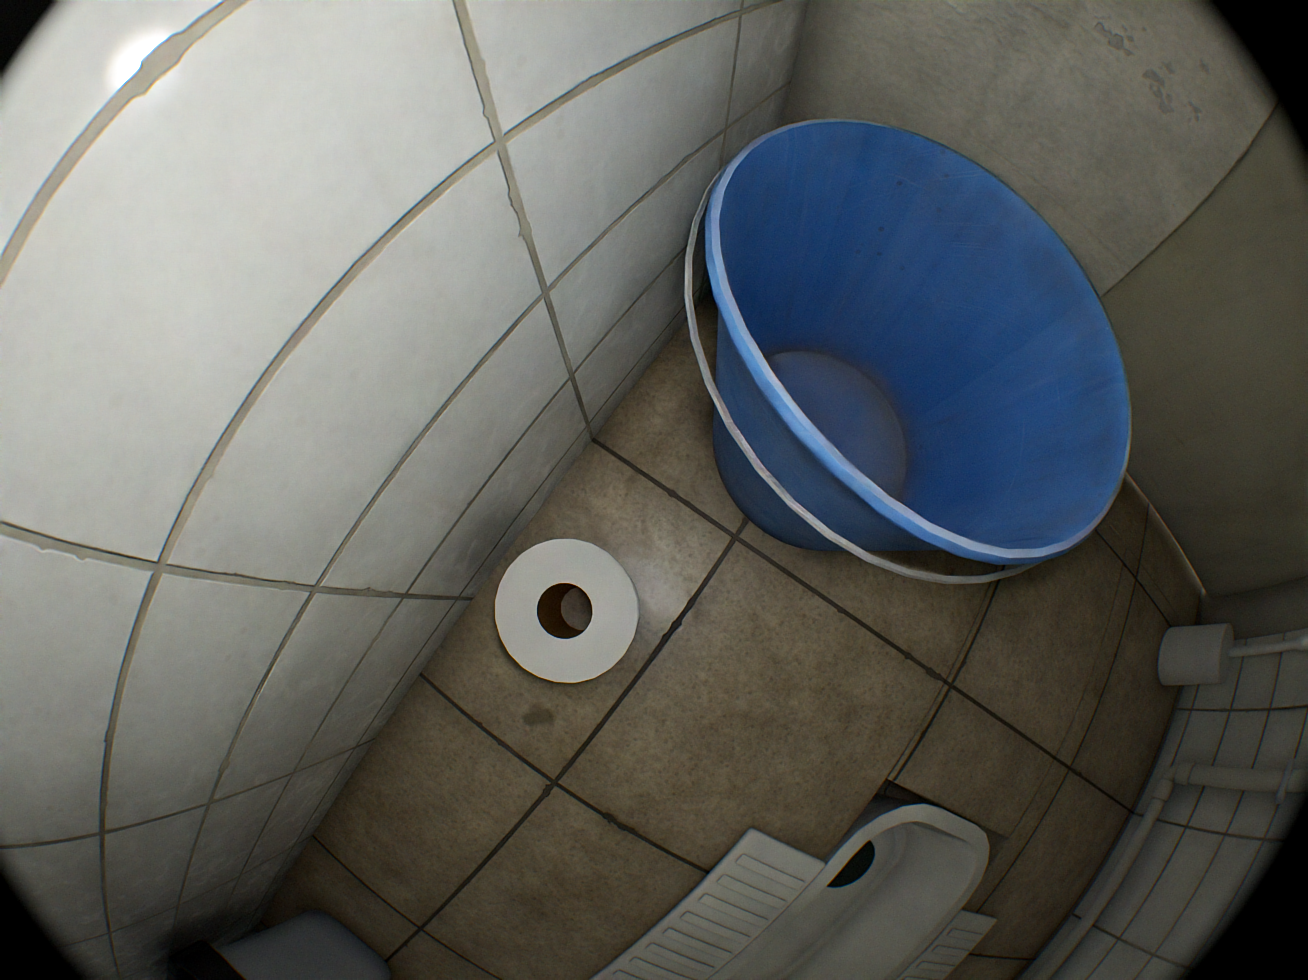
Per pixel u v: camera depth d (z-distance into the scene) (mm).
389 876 341
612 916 333
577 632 387
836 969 333
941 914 297
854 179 274
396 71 86
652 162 235
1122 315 293
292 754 243
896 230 309
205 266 77
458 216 150
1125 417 171
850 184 279
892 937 321
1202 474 286
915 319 373
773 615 418
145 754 103
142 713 101
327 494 175
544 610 354
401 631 320
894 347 417
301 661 212
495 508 354
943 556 424
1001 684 381
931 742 371
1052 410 246
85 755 64
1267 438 152
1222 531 279
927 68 213
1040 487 229
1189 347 228
